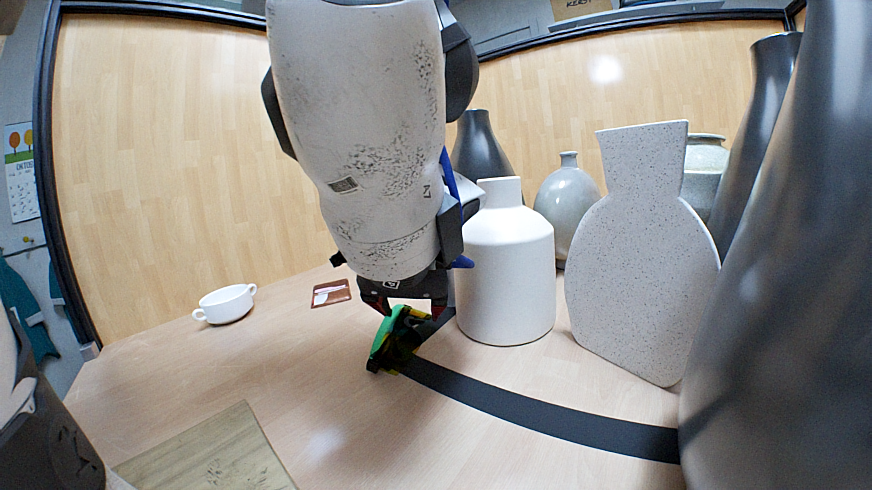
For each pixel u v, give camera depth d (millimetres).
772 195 55
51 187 143
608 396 180
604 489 103
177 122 354
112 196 256
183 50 328
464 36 169
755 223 65
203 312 330
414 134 104
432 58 91
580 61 733
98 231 234
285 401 206
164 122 331
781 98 98
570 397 191
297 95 79
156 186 333
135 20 218
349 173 104
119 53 214
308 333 341
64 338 354
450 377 243
